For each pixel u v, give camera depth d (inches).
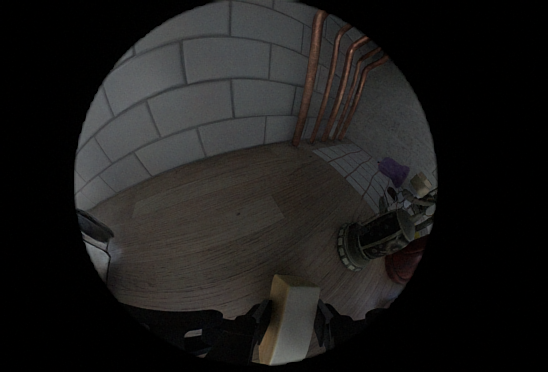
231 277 3.26
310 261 3.67
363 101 9.69
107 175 3.65
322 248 4.02
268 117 8.13
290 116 8.88
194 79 3.92
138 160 5.22
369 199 5.82
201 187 6.42
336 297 2.22
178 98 4.29
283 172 7.60
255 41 3.17
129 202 4.89
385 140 8.77
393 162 6.49
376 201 5.65
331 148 11.07
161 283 2.36
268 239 4.49
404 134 5.13
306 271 3.37
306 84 5.63
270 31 2.64
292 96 7.27
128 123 3.22
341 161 9.26
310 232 4.64
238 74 4.75
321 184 6.91
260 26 2.27
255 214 5.36
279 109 7.90
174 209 5.17
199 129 6.51
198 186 6.47
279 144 10.56
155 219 4.53
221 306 2.32
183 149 6.94
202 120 6.15
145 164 5.76
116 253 2.18
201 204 5.58
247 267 3.60
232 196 6.07
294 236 4.55
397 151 7.16
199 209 5.36
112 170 3.87
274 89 6.36
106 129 2.14
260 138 9.48
